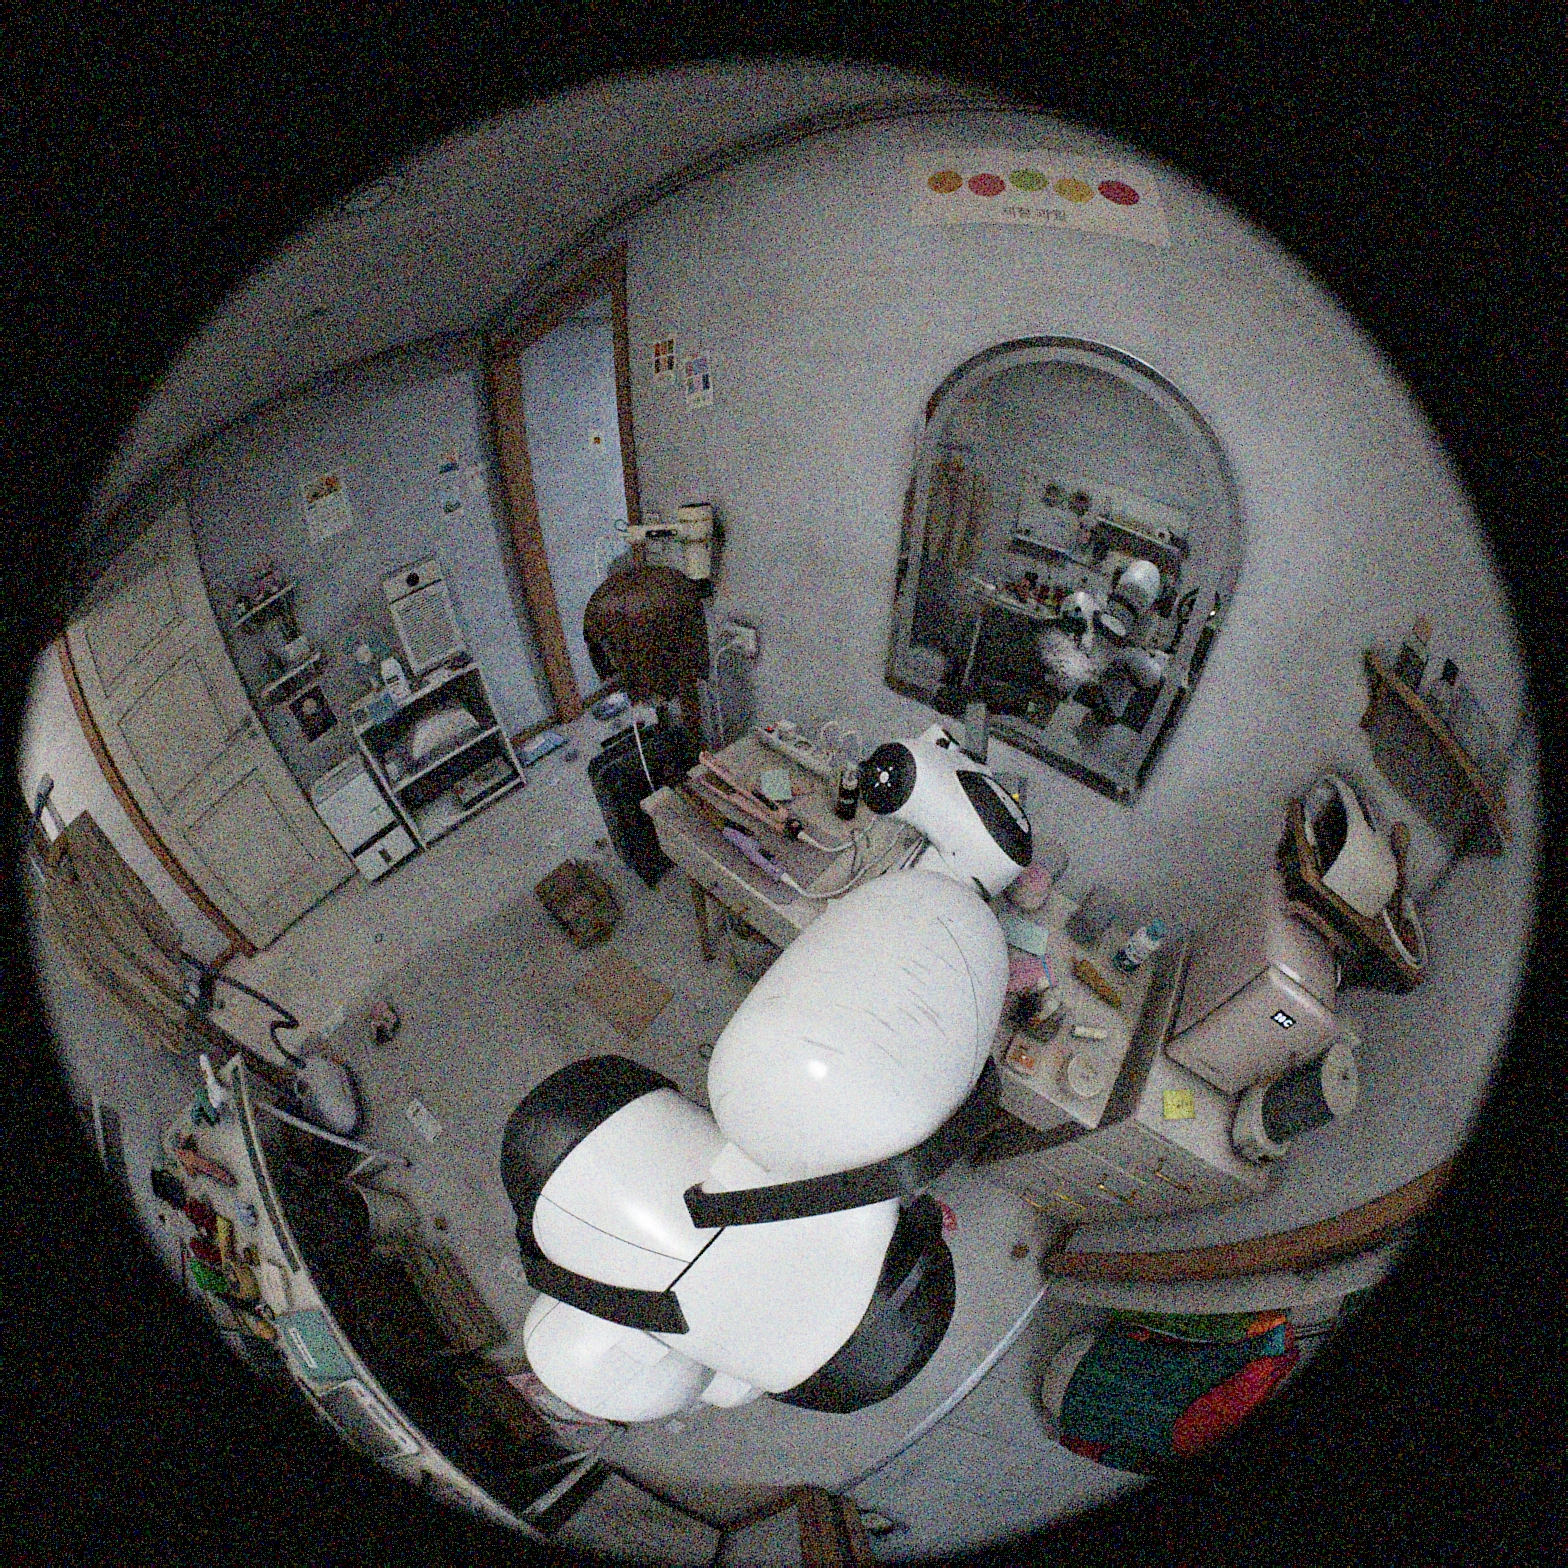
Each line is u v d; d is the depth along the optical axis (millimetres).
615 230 489
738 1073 140
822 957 171
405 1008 1320
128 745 480
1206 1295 244
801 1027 140
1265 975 356
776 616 1059
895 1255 114
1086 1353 426
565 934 1612
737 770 1112
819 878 886
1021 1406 396
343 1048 1144
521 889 1751
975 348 427
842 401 626
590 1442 326
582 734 2519
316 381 584
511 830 1987
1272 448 223
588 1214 122
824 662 1041
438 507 1450
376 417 946
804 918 823
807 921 819
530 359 1274
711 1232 119
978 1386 499
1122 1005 649
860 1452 361
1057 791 799
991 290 334
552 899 1626
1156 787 641
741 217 387
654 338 729
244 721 1017
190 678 718
